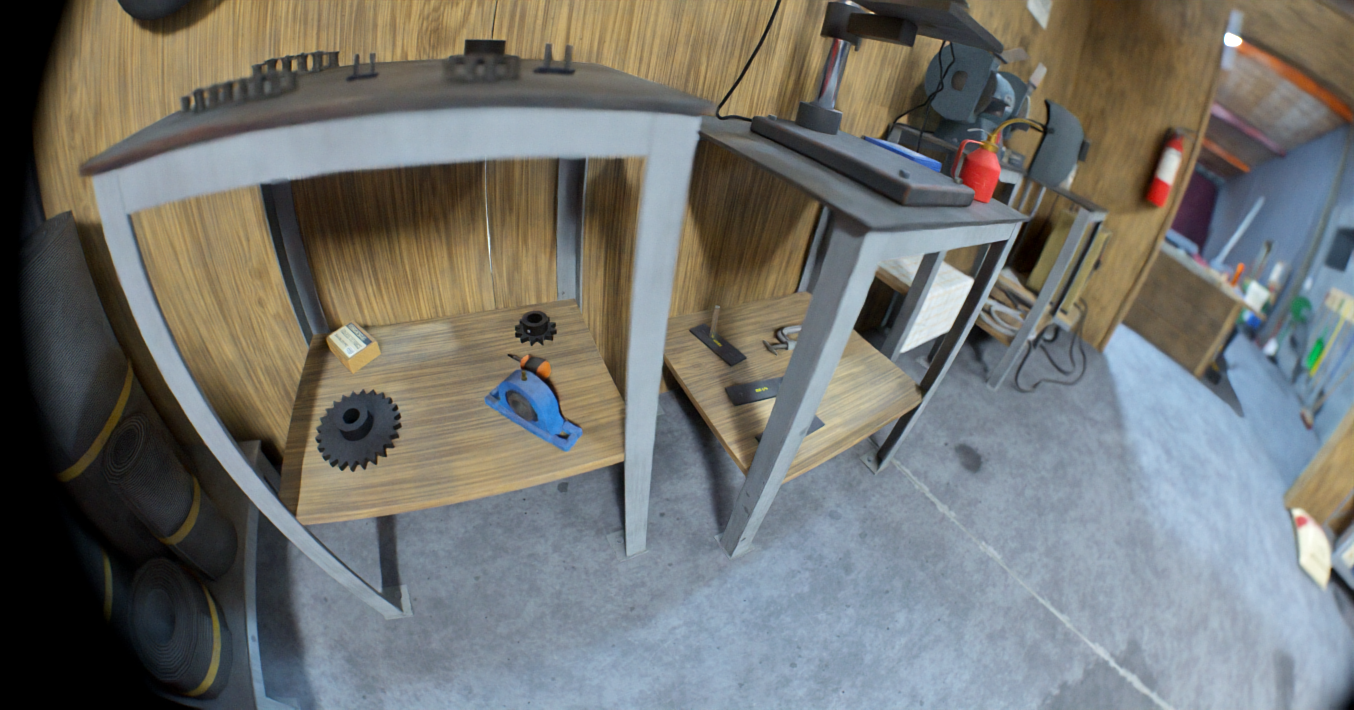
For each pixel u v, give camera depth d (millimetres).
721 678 533
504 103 257
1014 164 1674
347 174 462
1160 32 1444
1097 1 1722
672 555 759
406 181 539
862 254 438
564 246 773
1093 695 413
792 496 965
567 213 744
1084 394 1617
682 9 679
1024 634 621
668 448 1020
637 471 579
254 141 138
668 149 358
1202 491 1015
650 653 552
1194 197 14111
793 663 580
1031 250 2389
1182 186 1542
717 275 1082
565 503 797
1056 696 445
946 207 582
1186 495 1006
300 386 400
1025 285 2117
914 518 949
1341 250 1898
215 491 254
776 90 895
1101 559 798
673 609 648
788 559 803
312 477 304
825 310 485
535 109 274
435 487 395
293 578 325
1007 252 779
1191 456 1238
